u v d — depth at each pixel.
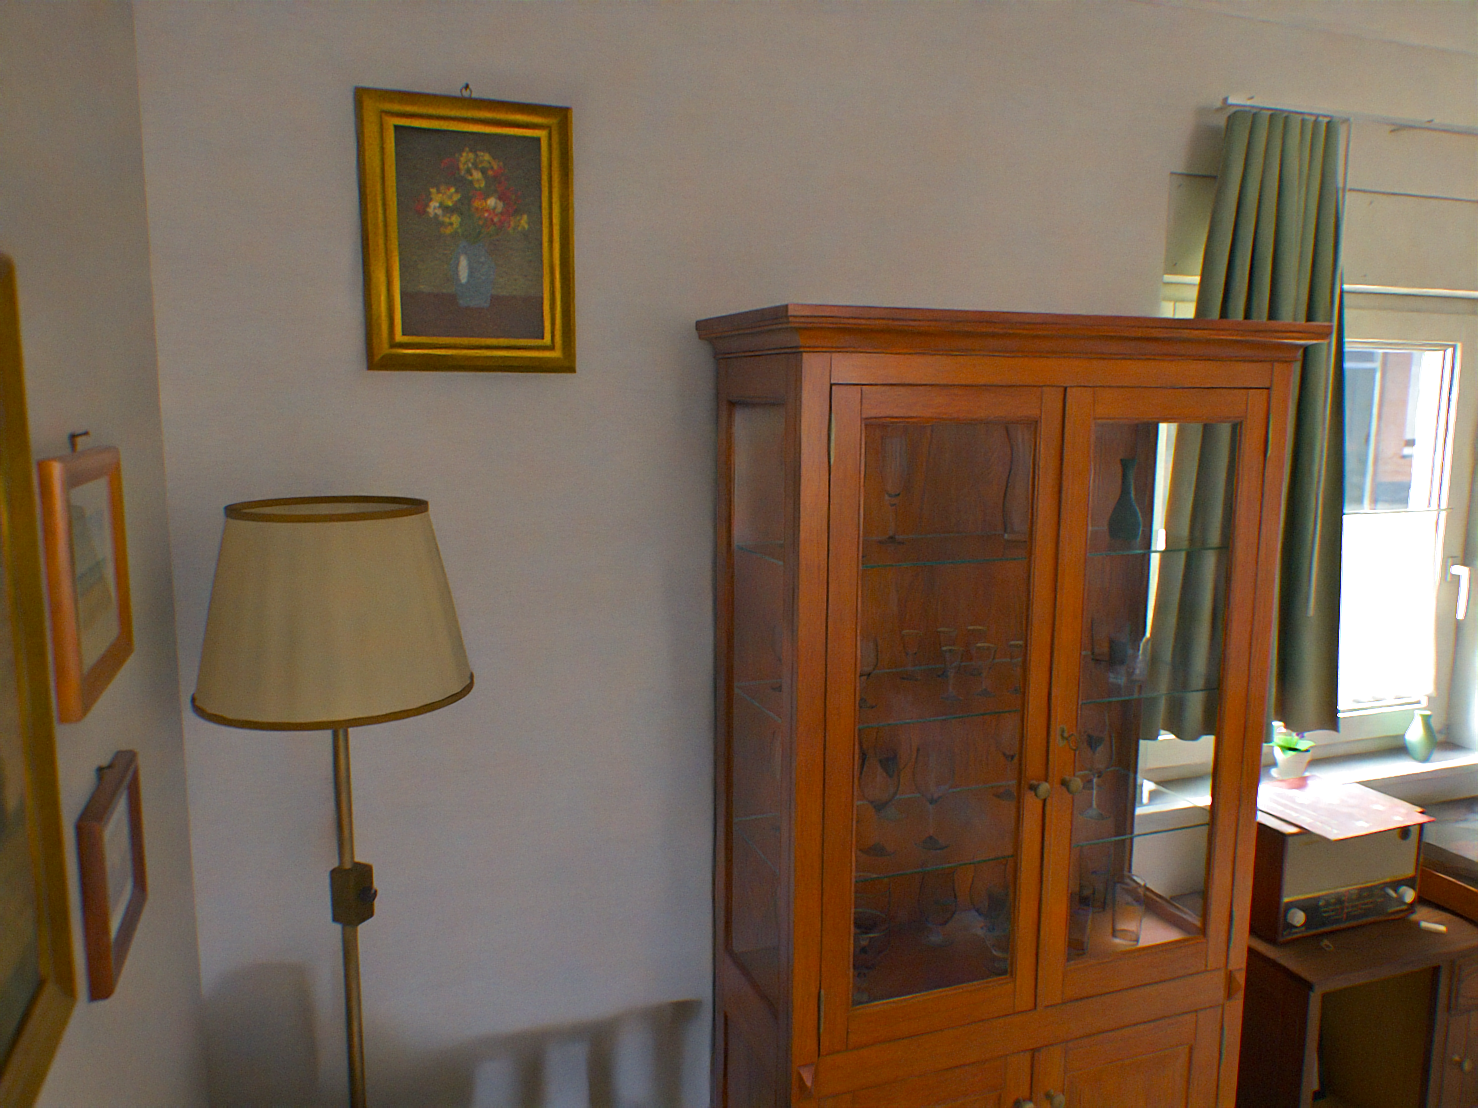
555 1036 2.187
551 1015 2.178
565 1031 2.193
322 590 1.528
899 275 2.217
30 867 0.848
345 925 1.738
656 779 2.186
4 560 0.816
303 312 1.847
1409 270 2.694
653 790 2.187
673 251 2.050
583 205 1.982
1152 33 2.343
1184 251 2.455
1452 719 3.122
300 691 1.513
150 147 1.737
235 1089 1.985
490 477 1.991
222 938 1.941
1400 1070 2.566
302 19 1.786
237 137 1.777
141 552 1.548
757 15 2.044
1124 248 2.394
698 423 2.114
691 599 2.159
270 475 1.864
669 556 2.131
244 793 1.920
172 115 1.742
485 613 2.022
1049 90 2.277
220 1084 1.975
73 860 1.082
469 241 1.900
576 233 1.984
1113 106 2.335
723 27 2.025
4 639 0.808
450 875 2.068
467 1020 2.119
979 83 2.220
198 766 1.888
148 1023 1.433
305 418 1.871
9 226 0.963
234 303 1.809
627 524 2.093
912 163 2.193
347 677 1.531
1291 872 2.408
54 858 0.888
